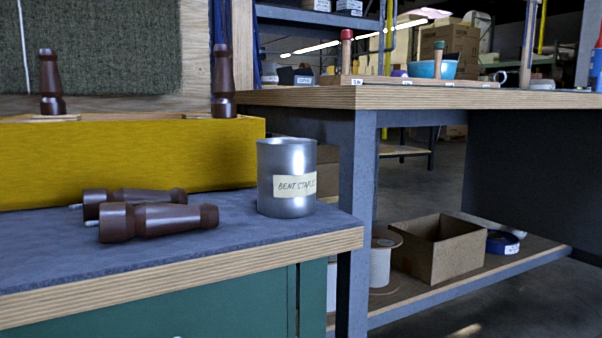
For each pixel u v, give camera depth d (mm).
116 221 383
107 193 458
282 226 458
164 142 567
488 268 1429
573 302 1600
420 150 4579
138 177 559
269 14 2077
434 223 1600
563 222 1303
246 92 977
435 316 1498
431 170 4595
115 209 388
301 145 472
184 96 1072
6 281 312
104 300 342
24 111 894
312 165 492
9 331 339
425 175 4319
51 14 816
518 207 1447
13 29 787
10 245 389
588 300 1616
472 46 8045
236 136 615
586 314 1508
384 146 4489
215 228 448
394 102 597
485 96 705
